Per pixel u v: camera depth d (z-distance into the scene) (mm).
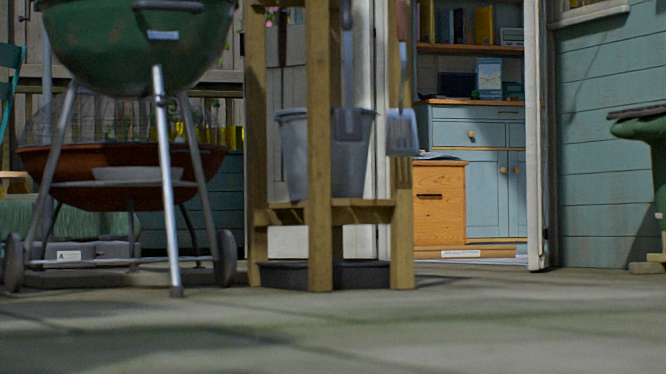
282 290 3705
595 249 5247
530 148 4801
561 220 5454
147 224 7463
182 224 7532
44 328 2337
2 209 6442
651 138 4582
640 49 4995
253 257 3959
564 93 5434
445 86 8084
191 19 3507
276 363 1680
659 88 4896
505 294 3316
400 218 3645
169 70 3543
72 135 7894
